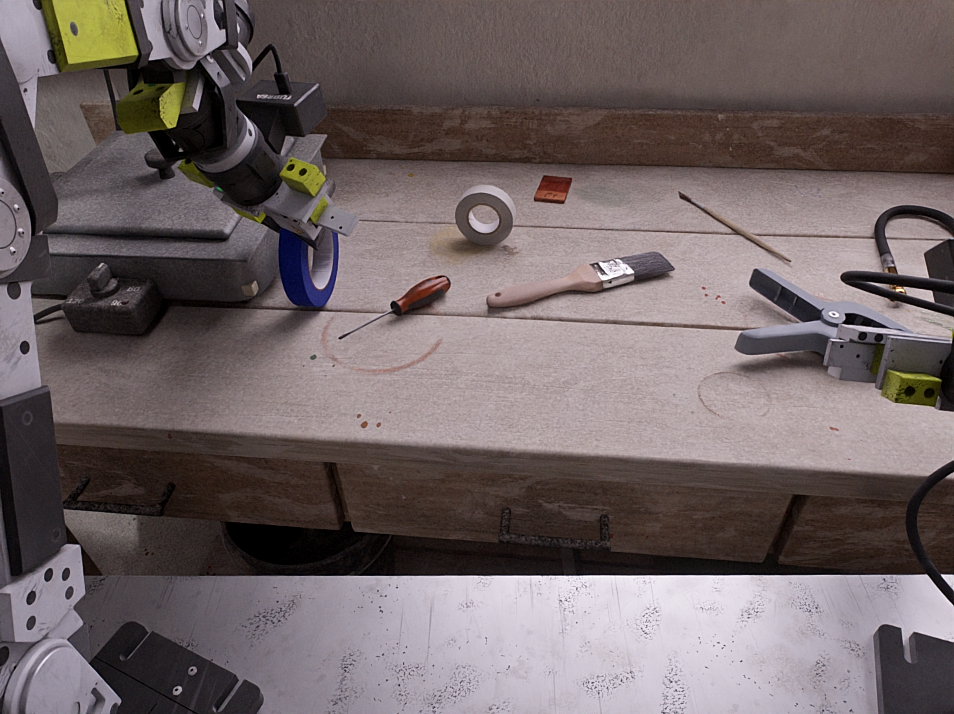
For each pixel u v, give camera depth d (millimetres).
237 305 789
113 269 741
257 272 750
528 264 830
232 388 683
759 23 897
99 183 819
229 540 1083
